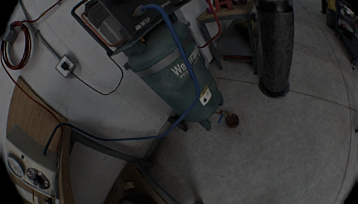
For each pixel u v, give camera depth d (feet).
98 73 1.999
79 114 1.798
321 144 1.209
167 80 1.717
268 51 1.878
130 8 0.815
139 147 3.135
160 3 1.017
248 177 1.930
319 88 1.811
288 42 1.406
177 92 1.925
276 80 2.239
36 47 0.735
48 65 1.090
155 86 1.866
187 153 3.032
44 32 0.786
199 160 2.755
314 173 0.988
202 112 2.458
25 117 0.663
